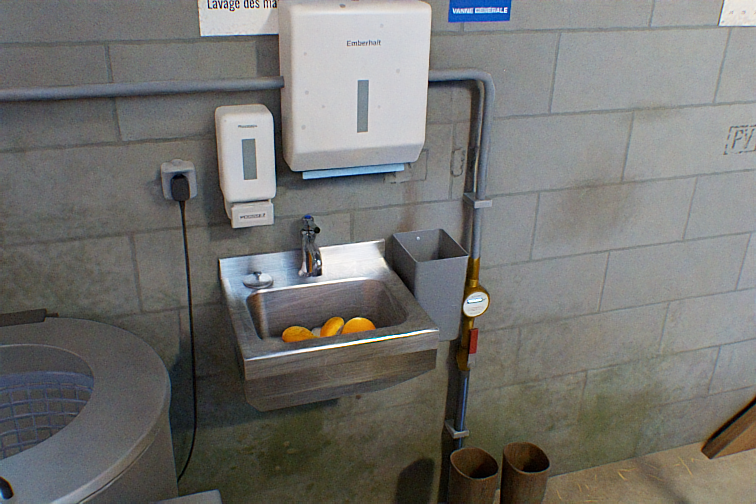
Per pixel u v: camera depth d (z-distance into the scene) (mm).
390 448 2050
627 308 2120
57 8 1331
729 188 2051
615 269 2041
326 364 1413
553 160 1820
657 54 1788
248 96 1510
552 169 1831
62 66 1374
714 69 1862
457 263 1649
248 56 1476
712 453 2422
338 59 1404
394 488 2121
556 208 1886
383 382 1554
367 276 1671
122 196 1512
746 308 2288
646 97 1831
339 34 1385
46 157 1432
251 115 1438
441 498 2203
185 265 1621
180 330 1685
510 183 1808
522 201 1842
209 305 1682
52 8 1328
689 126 1913
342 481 2044
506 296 1955
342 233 1715
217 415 1816
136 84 1380
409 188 1722
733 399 2460
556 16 1658
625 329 2153
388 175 1690
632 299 2111
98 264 1557
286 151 1527
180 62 1439
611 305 2094
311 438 1941
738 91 1917
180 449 1823
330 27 1374
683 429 2441
